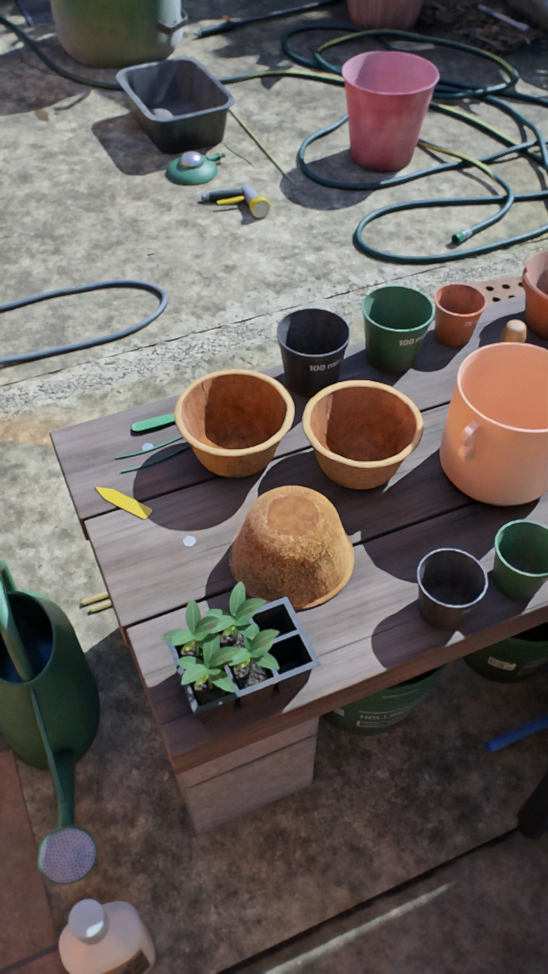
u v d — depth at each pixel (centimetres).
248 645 81.3
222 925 114.3
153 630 92.6
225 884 117.6
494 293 191.3
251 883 117.7
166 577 97.0
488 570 98.0
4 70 296.9
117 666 139.0
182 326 208.4
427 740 131.3
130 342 204.4
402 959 111.8
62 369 198.3
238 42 313.2
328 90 289.3
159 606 94.6
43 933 113.5
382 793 125.9
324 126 273.2
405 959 111.8
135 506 103.5
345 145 265.5
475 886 117.7
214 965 111.2
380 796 125.6
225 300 215.1
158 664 89.9
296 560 90.4
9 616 109.7
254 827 122.6
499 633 95.5
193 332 207.0
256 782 114.8
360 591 96.0
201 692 83.1
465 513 103.4
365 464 97.5
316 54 299.1
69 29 291.4
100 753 129.5
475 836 122.0
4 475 165.3
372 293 117.0
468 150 264.2
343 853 120.4
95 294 216.3
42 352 199.5
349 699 91.4
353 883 117.8
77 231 234.2
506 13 331.2
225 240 232.0
